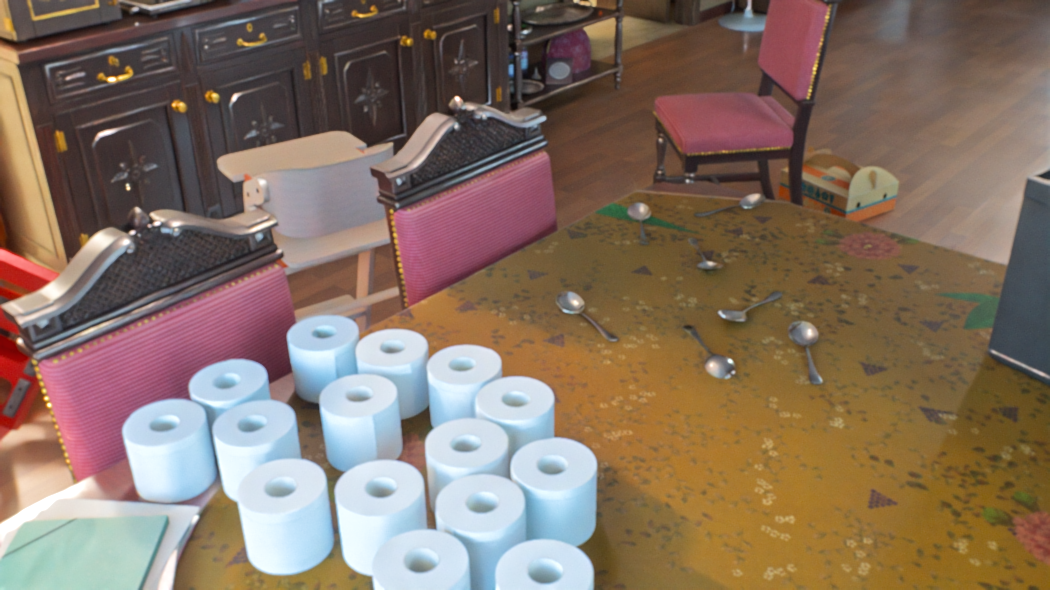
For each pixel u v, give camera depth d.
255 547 1.323
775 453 1.537
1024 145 4.783
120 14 3.357
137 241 1.627
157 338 1.638
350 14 4.012
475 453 1.386
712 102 3.800
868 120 5.111
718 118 3.671
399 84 4.328
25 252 3.655
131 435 1.436
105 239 1.601
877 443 1.555
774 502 1.441
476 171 2.128
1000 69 5.818
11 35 3.149
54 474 2.766
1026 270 1.654
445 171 2.090
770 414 1.624
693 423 1.606
